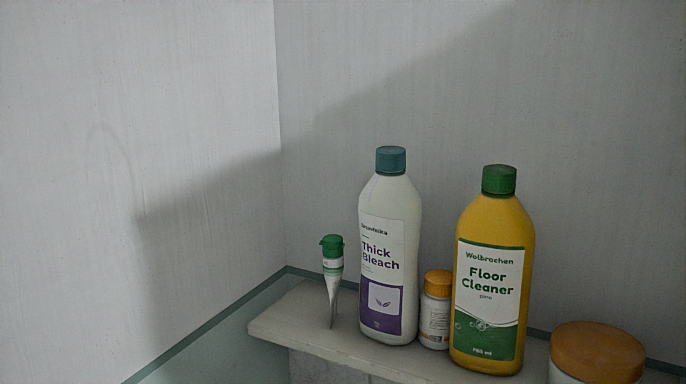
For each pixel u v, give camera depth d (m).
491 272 0.689
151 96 0.681
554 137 0.717
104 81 0.625
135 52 0.653
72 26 0.584
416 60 0.770
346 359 0.780
